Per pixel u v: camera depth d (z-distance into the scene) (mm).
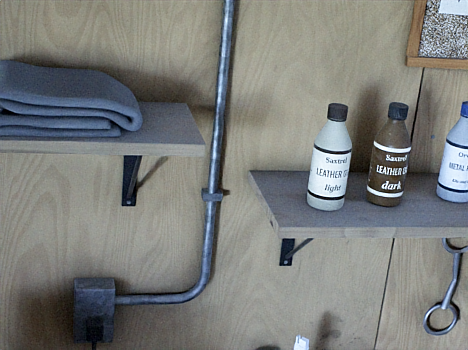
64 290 1693
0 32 1482
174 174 1649
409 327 1903
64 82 1445
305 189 1623
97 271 1692
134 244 1687
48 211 1624
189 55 1567
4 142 1351
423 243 1828
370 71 1654
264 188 1607
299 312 1828
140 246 1691
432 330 1920
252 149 1663
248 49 1586
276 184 1630
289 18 1580
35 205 1614
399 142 1544
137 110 1407
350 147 1519
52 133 1378
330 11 1592
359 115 1684
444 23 1639
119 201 1646
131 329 1758
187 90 1591
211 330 1799
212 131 1619
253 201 1706
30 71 1442
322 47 1615
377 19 1617
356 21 1610
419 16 1617
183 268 1730
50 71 1476
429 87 1693
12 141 1353
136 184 1640
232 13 1534
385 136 1549
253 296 1789
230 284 1767
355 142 1704
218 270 1748
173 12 1532
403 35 1640
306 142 1682
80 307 1663
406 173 1585
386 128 1552
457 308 1911
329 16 1595
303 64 1620
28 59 1509
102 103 1382
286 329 1837
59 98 1363
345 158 1516
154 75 1568
